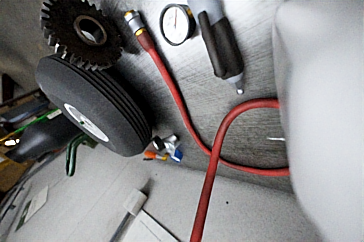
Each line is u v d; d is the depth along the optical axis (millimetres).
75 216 759
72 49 190
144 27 210
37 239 779
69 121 757
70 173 685
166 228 430
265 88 189
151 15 200
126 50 279
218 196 422
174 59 233
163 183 595
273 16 136
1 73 8942
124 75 346
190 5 143
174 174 603
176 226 418
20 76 6485
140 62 282
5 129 1322
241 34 160
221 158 372
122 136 319
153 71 281
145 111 371
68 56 203
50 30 172
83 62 201
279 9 118
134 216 536
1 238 1067
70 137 780
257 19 144
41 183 1814
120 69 337
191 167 561
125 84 333
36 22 2116
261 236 301
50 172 2071
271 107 188
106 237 527
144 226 472
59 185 1345
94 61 213
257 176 353
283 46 66
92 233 584
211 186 210
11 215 1399
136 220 511
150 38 215
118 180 819
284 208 318
